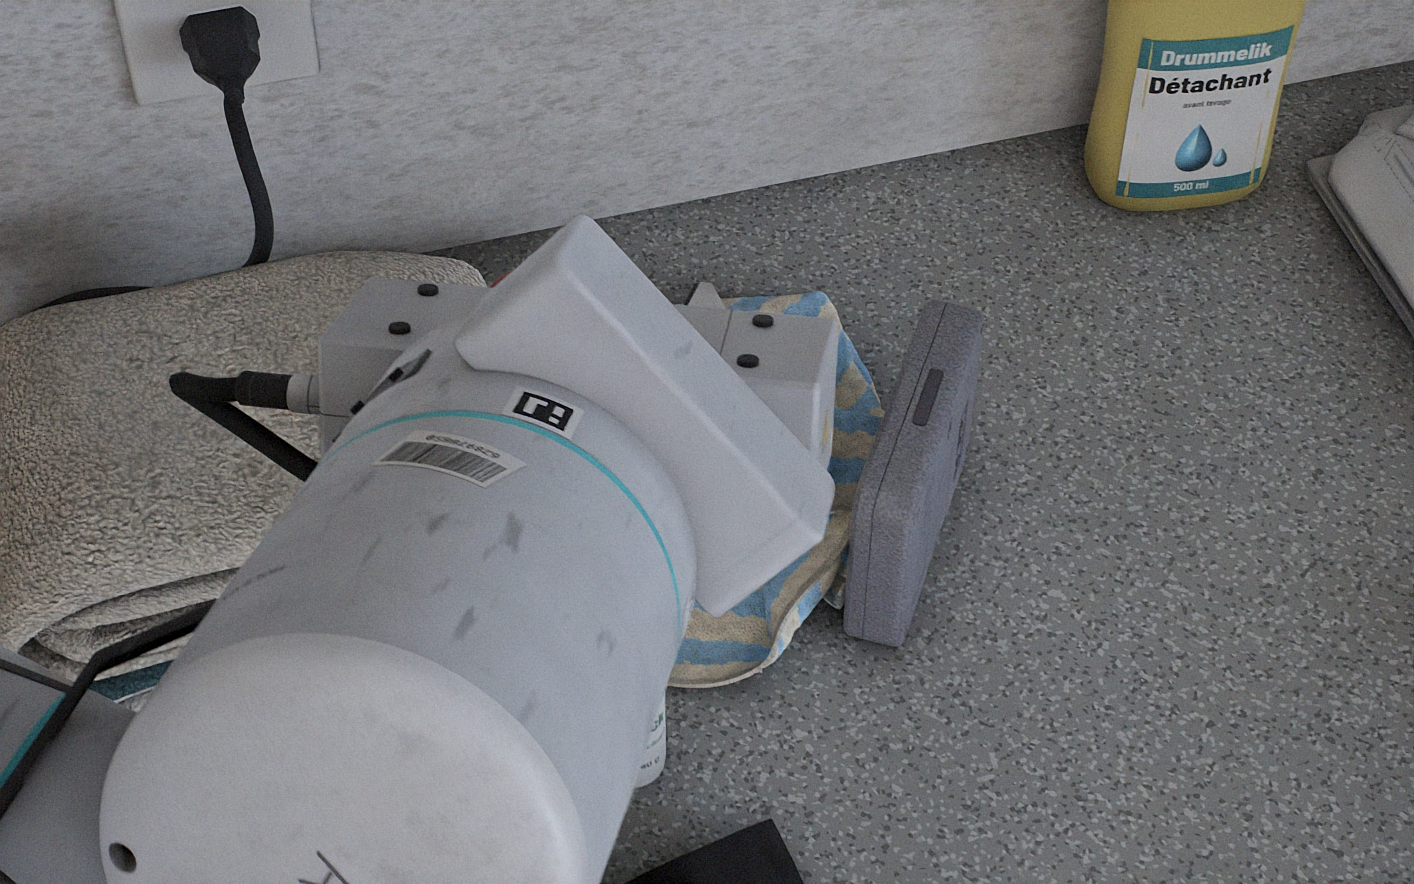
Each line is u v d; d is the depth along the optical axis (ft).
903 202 4.173
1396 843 3.329
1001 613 3.589
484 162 3.983
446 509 1.671
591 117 3.976
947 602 3.603
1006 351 3.941
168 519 3.066
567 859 1.516
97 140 3.732
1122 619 3.582
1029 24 4.095
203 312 3.327
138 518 3.060
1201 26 3.849
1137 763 3.415
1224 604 3.600
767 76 4.017
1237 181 4.123
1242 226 4.133
